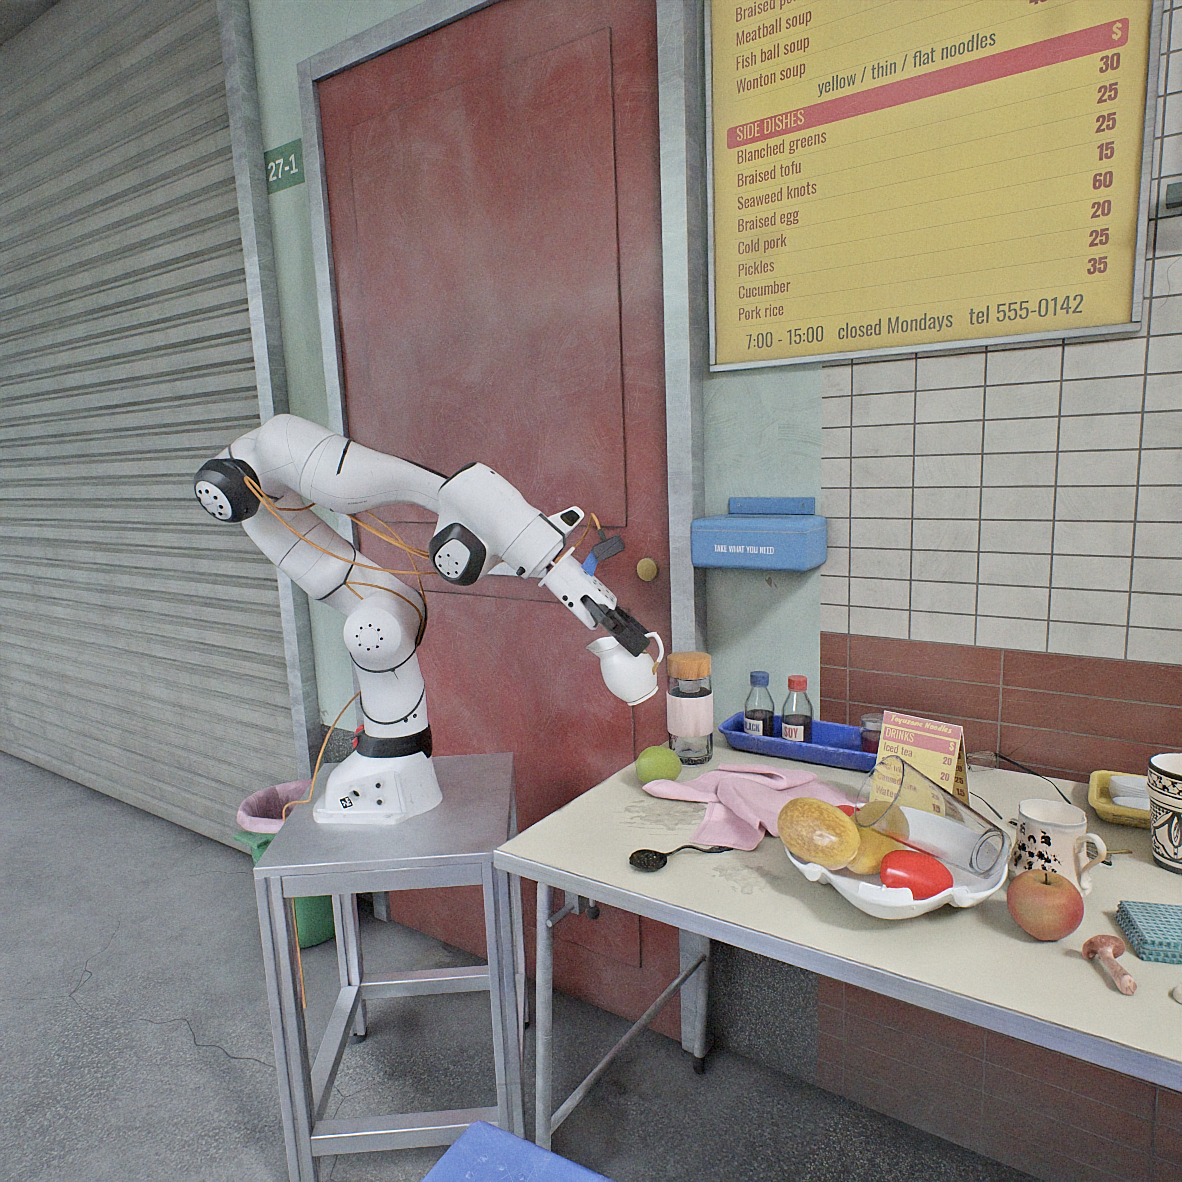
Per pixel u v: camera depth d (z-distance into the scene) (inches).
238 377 89.69
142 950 85.28
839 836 35.78
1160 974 31.14
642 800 48.37
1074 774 49.90
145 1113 63.74
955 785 43.99
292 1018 52.40
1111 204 44.25
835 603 56.67
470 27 64.54
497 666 73.62
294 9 77.15
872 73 49.86
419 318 72.24
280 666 94.17
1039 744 50.74
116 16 92.22
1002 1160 56.25
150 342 98.51
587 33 58.90
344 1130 54.44
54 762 135.13
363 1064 67.93
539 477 67.50
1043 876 33.70
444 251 69.40
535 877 41.76
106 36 93.53
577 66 59.51
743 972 65.84
